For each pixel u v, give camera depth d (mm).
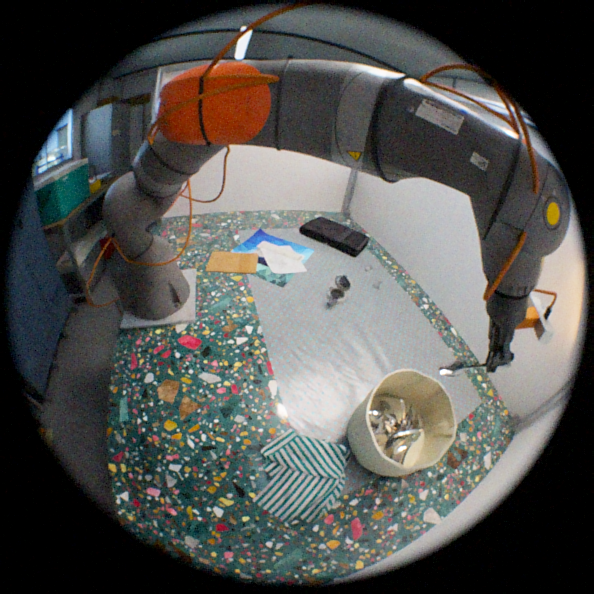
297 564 204
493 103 339
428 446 427
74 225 1596
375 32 752
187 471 352
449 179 141
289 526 291
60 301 1065
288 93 147
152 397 466
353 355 676
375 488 370
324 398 557
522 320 193
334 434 482
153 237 551
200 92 139
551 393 322
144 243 512
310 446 431
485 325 674
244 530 268
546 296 397
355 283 954
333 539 265
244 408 506
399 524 280
